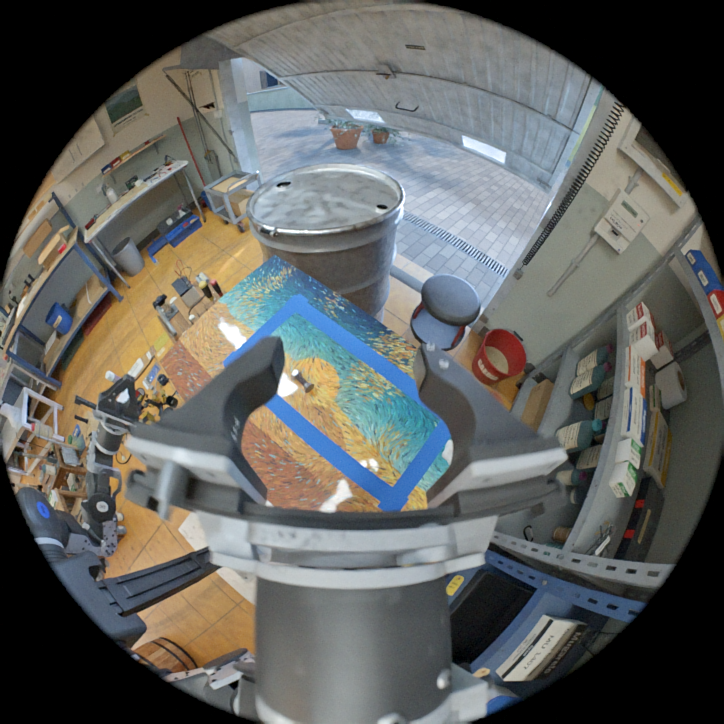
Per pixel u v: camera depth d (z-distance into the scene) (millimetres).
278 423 529
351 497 473
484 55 377
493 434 83
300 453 505
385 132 2862
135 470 64
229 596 867
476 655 404
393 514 70
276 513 66
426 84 834
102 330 1525
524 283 1055
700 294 168
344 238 744
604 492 349
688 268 212
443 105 1004
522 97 549
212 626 736
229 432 85
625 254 534
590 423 614
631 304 633
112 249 1599
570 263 785
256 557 58
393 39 470
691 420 294
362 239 772
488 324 1448
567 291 890
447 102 944
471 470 65
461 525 68
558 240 758
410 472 497
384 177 894
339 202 807
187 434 62
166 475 52
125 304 1642
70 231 965
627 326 560
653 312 544
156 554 895
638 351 488
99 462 248
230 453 61
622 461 351
